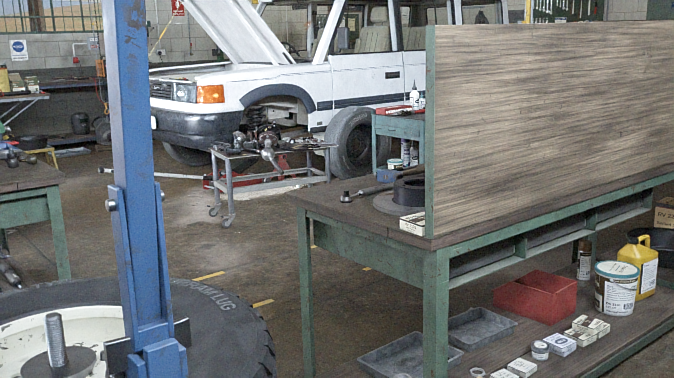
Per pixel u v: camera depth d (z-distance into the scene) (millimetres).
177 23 9490
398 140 8386
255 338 1203
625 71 2168
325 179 5070
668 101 2408
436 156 1636
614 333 2647
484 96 1717
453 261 1903
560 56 1910
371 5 8165
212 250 4283
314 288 3601
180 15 9495
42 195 2722
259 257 4125
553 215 2045
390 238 1850
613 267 2837
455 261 1909
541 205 1976
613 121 2174
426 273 1748
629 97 2215
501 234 1883
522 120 1844
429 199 1650
